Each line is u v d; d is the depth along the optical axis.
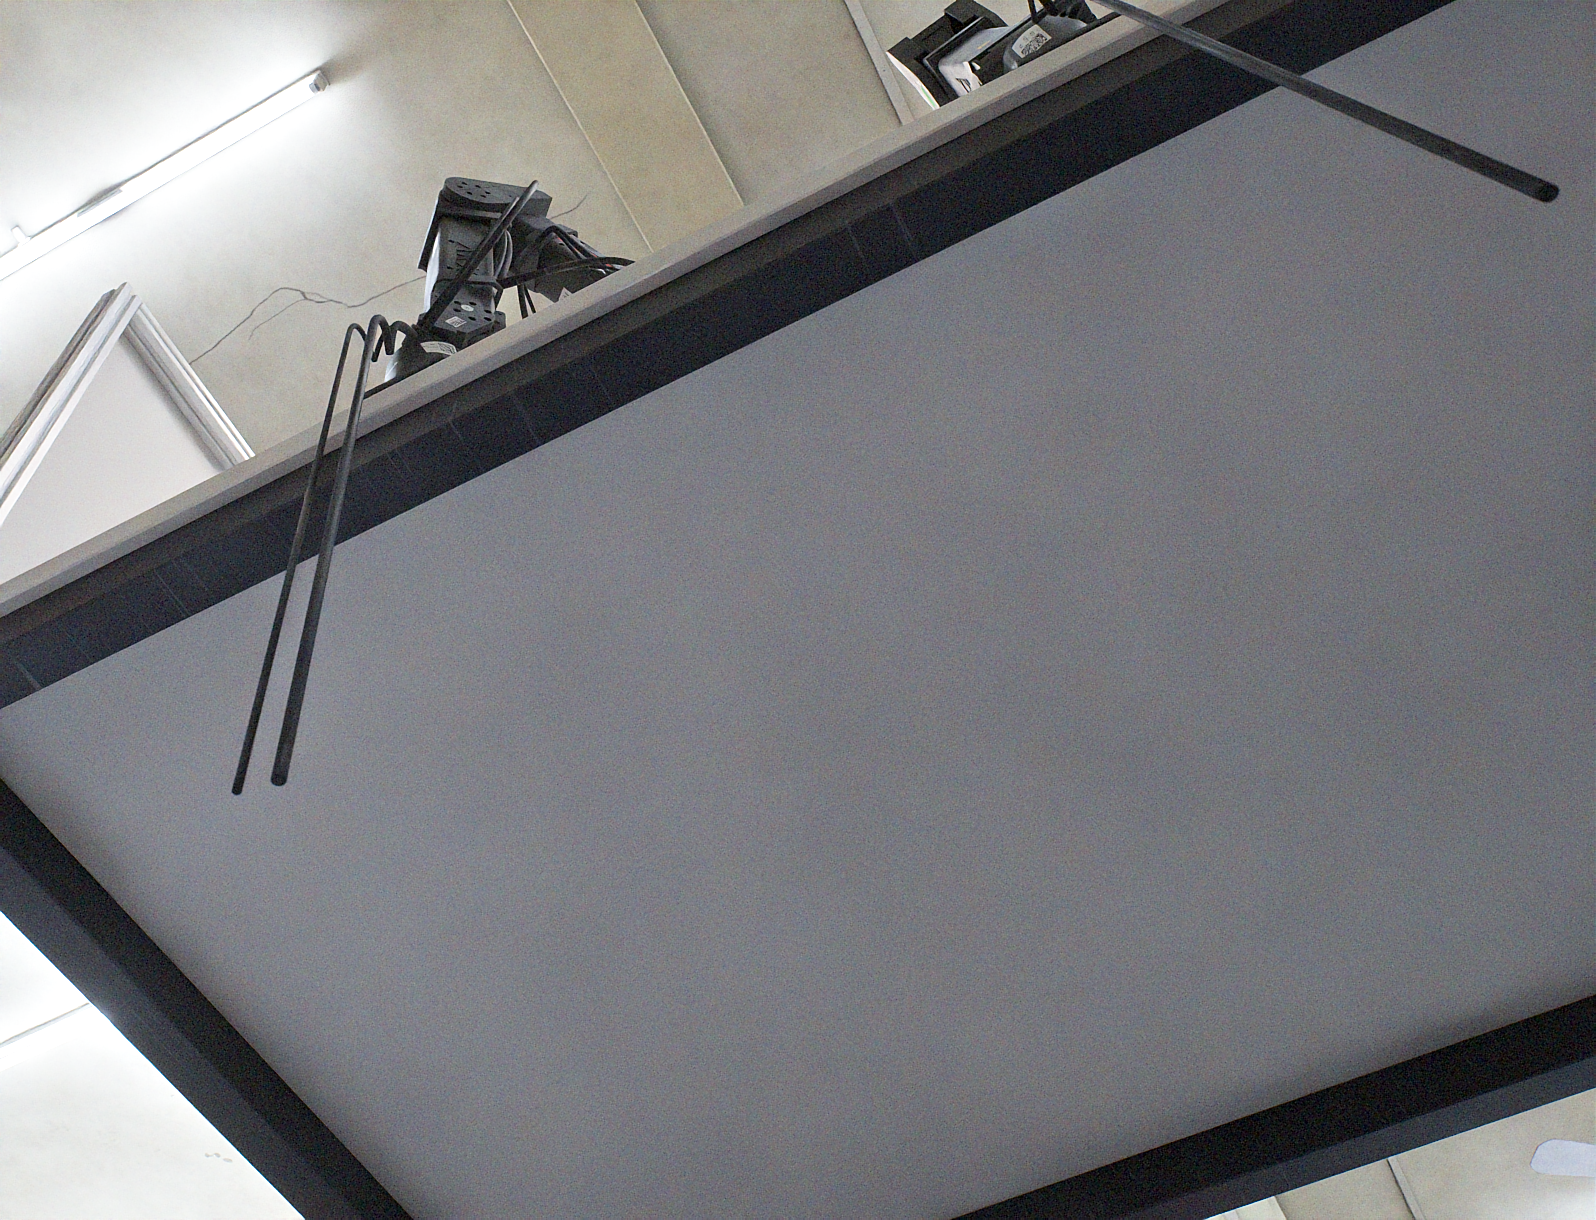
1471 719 0.922
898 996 1.021
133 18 2.813
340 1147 1.069
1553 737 0.931
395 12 2.821
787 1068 1.052
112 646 0.820
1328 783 0.943
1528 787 0.949
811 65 2.888
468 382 0.798
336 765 0.916
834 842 0.955
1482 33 0.725
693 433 0.815
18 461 1.143
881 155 0.747
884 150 0.750
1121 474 0.835
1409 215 0.768
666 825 0.945
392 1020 1.019
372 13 2.820
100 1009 0.949
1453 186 0.761
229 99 2.889
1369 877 0.982
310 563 0.848
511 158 2.958
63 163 2.939
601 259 0.994
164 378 1.515
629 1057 1.042
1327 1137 1.047
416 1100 1.057
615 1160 1.092
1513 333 0.801
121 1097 4.180
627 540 0.846
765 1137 1.085
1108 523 0.849
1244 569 0.866
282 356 3.143
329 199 2.987
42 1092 4.162
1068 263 0.775
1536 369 0.811
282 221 3.006
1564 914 1.002
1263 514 0.849
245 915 0.971
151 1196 4.378
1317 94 0.485
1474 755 0.936
